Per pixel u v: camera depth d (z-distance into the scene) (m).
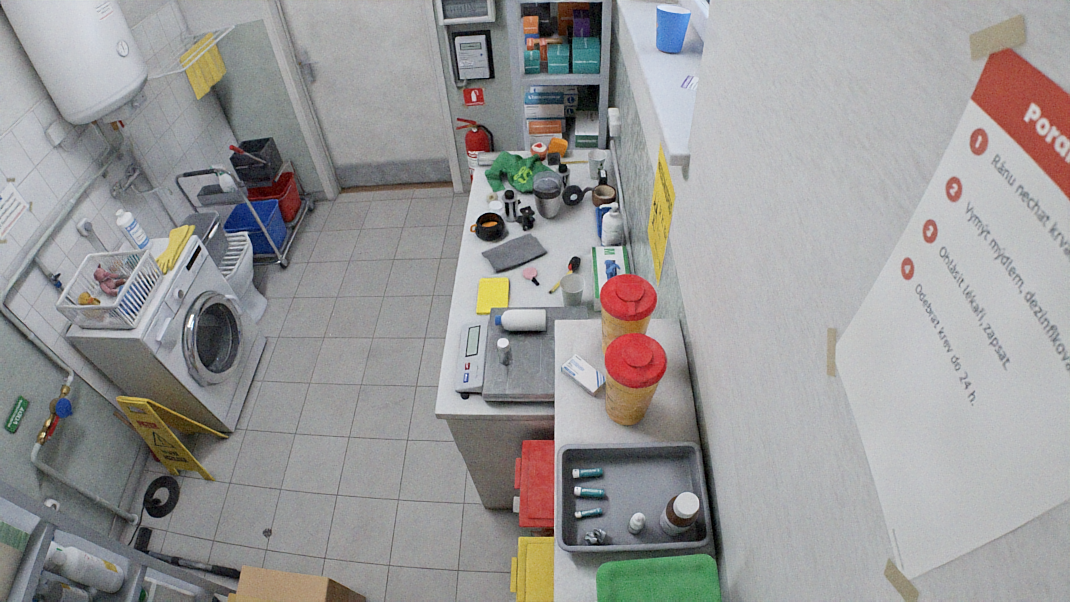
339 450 2.327
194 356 2.035
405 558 1.997
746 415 0.653
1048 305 0.187
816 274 0.458
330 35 2.737
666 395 0.935
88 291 1.829
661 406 0.921
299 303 2.939
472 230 1.875
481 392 1.469
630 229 1.780
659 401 0.928
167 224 2.504
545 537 1.295
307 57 2.840
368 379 2.582
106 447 1.997
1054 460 0.177
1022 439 0.200
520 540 1.291
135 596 1.112
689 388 0.941
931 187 0.280
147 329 1.787
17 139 1.464
